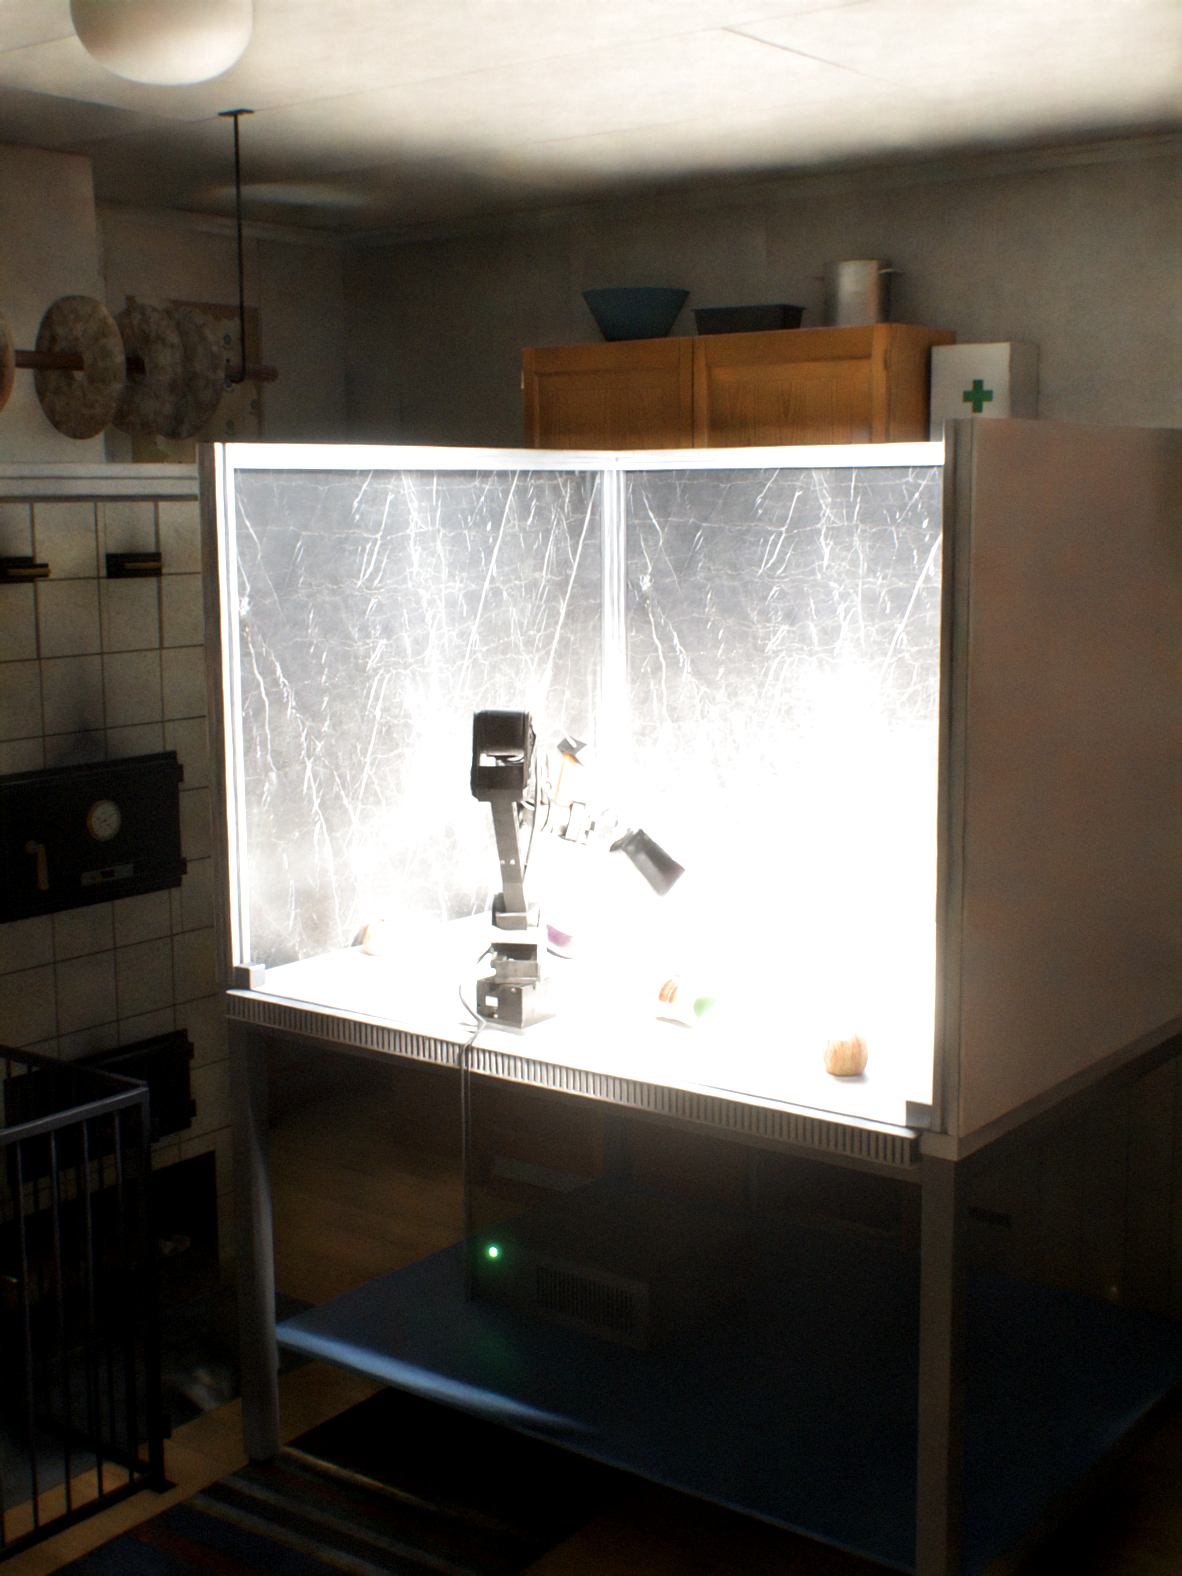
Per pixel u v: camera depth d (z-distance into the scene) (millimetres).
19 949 3889
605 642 4251
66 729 3936
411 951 3684
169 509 4099
